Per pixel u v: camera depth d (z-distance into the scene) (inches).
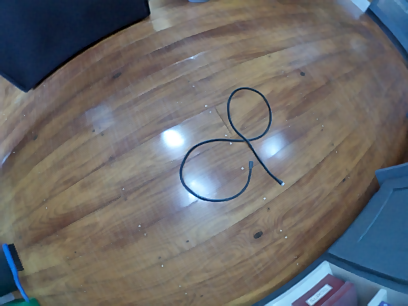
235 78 23.49
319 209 19.18
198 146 20.89
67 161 19.88
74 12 16.63
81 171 19.64
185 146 20.85
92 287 15.58
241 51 24.92
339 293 9.49
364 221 14.25
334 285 11.10
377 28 35.13
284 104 22.71
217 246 18.04
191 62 24.03
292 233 18.44
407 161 21.29
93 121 21.40
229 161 20.53
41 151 20.04
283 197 19.58
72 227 17.66
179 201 19.25
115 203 18.87
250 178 20.09
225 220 18.83
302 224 18.71
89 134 20.93
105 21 21.90
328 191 19.78
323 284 12.38
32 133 20.73
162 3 28.54
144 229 18.27
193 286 16.63
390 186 14.70
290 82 23.76
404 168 14.10
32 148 20.08
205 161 20.46
